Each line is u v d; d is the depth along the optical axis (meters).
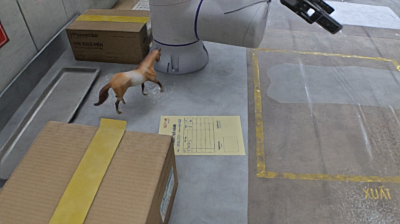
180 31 0.869
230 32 0.811
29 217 0.395
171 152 0.530
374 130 1.873
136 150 0.496
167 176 0.519
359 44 2.746
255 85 2.243
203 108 0.855
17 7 0.811
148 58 0.807
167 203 0.547
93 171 0.460
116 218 0.400
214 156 0.724
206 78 0.963
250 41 0.815
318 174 1.621
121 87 0.771
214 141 0.759
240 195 0.639
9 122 0.813
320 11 0.394
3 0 0.747
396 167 1.636
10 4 0.778
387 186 1.539
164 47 0.931
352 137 1.830
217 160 0.714
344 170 1.637
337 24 0.420
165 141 0.511
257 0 0.791
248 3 0.783
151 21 0.902
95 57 1.029
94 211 0.407
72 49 1.017
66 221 0.392
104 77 0.973
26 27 0.869
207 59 1.020
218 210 0.612
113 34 0.939
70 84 0.941
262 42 2.739
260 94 2.160
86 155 0.484
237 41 0.832
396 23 3.137
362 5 3.515
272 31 2.911
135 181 0.448
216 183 0.664
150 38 1.036
